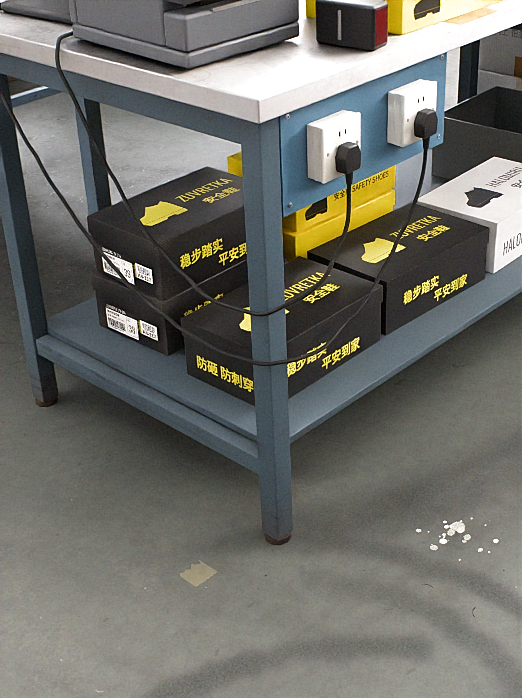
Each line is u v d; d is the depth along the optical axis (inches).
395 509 77.67
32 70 73.09
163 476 82.13
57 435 87.38
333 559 73.42
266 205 62.33
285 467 72.24
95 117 92.32
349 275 83.38
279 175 62.31
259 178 61.42
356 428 86.50
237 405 77.14
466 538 74.66
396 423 86.87
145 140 146.34
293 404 76.95
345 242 88.48
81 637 68.18
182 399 78.42
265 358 67.49
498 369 93.17
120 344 85.24
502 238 92.21
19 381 94.70
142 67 63.94
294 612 69.29
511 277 92.27
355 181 67.88
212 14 61.99
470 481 80.08
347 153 62.84
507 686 63.43
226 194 85.91
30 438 87.17
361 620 68.45
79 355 85.22
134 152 142.55
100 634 68.34
